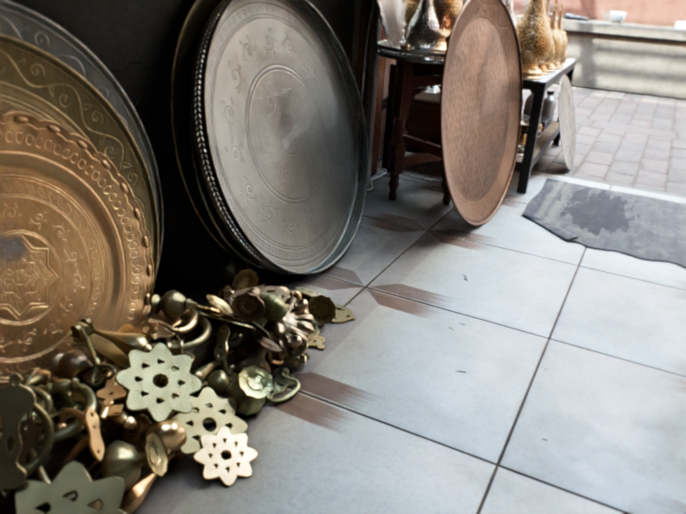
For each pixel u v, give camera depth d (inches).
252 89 50.00
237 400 37.02
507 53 71.82
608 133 118.35
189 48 45.68
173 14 44.56
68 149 36.49
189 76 46.10
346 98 63.40
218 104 46.35
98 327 38.47
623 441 37.53
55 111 36.33
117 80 41.42
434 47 70.14
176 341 36.48
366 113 76.86
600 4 170.36
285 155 53.62
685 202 81.39
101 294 38.70
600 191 83.11
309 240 56.38
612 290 56.34
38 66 34.91
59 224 36.34
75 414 29.85
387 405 39.42
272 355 41.88
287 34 54.62
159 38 43.90
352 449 35.58
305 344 41.98
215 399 35.82
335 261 57.52
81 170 37.30
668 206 78.91
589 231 69.20
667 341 48.61
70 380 33.44
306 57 57.16
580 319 51.07
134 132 41.24
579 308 52.82
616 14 161.56
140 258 40.86
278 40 53.40
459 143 63.33
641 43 160.35
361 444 36.00
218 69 46.51
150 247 41.48
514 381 42.57
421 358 44.52
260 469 33.76
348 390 40.62
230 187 47.16
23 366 34.29
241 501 31.67
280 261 52.36
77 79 36.87
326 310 47.92
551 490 33.57
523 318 50.68
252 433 36.34
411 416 38.56
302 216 55.53
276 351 39.88
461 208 64.47
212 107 45.77
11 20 33.50
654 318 51.93
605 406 40.58
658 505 32.99
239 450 34.02
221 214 45.75
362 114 63.66
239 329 40.53
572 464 35.47
